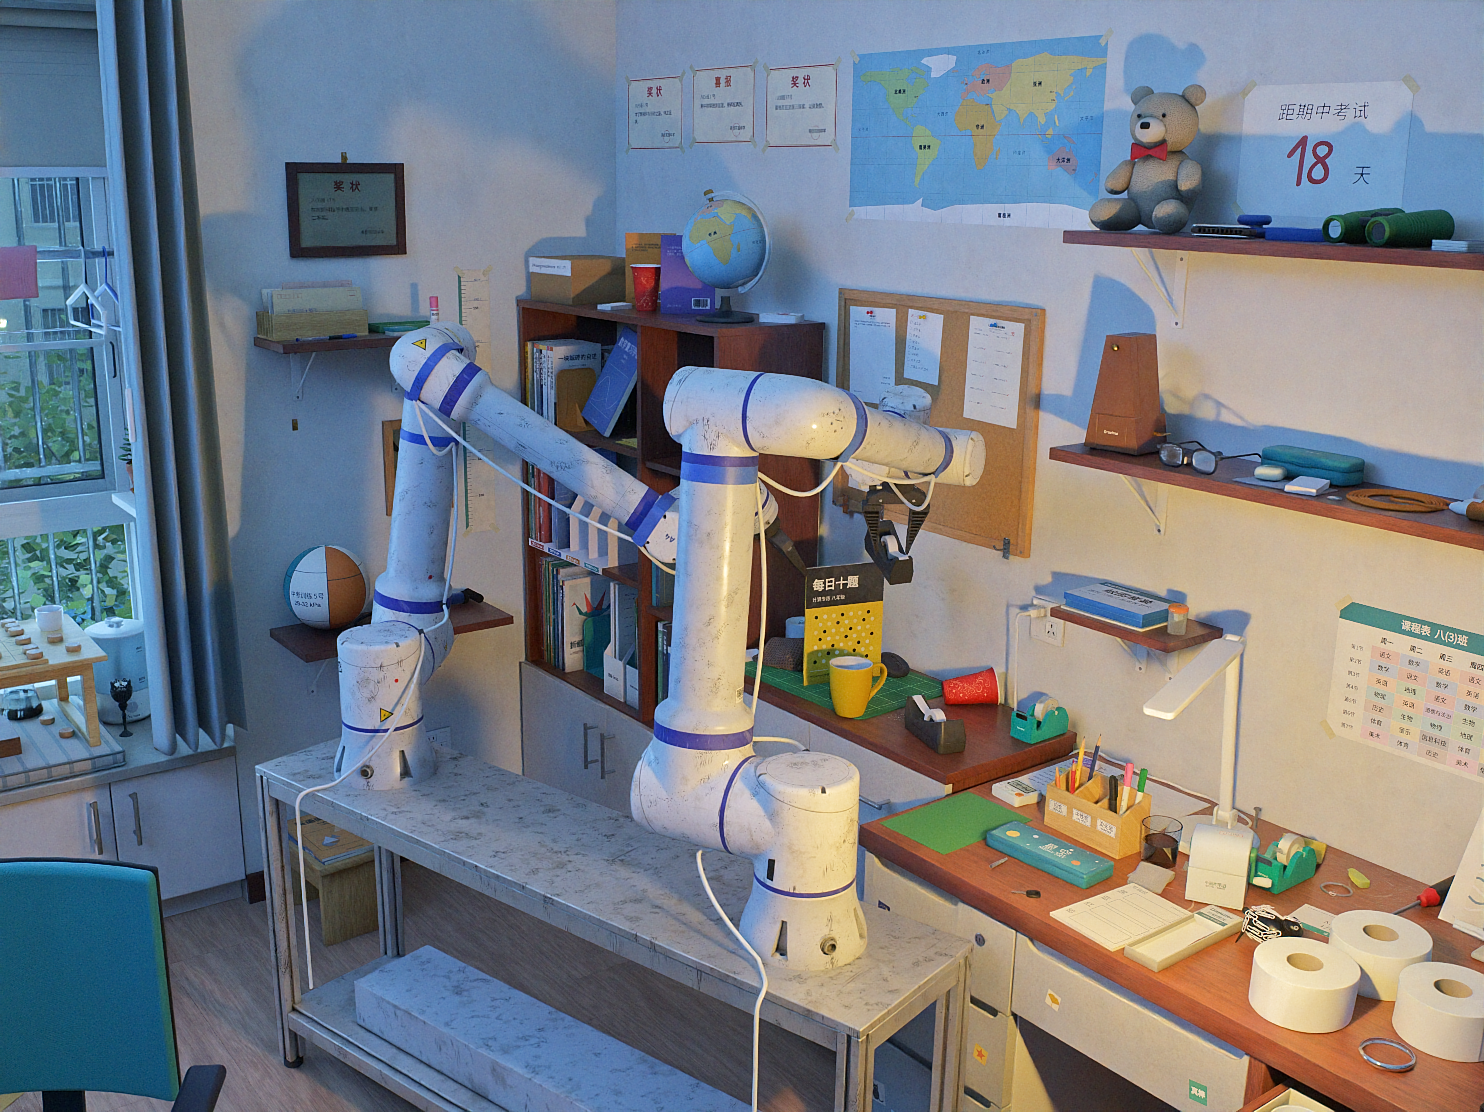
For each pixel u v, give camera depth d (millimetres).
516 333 3895
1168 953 2115
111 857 3518
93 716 3471
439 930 3650
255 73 3343
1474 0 2088
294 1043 3053
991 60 2847
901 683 3156
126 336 3183
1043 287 2828
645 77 3798
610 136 3939
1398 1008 1914
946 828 2525
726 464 2177
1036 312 2828
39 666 3344
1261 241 2200
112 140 3070
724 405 2151
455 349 2748
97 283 3747
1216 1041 2002
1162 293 2541
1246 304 2473
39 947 2059
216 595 3531
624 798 3736
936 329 3060
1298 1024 1917
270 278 3467
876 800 2861
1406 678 2331
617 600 3770
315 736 3787
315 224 3494
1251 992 1982
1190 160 2417
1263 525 2508
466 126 3684
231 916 3696
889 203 3136
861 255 3232
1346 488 2285
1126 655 2792
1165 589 2696
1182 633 2570
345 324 3479
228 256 3396
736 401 2142
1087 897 2287
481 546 3967
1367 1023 1939
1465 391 2188
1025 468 2909
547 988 3396
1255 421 2492
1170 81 2528
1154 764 2773
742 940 2208
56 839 3428
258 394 3509
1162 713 2189
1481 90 2100
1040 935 2220
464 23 3622
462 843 2586
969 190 2944
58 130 3520
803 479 3393
